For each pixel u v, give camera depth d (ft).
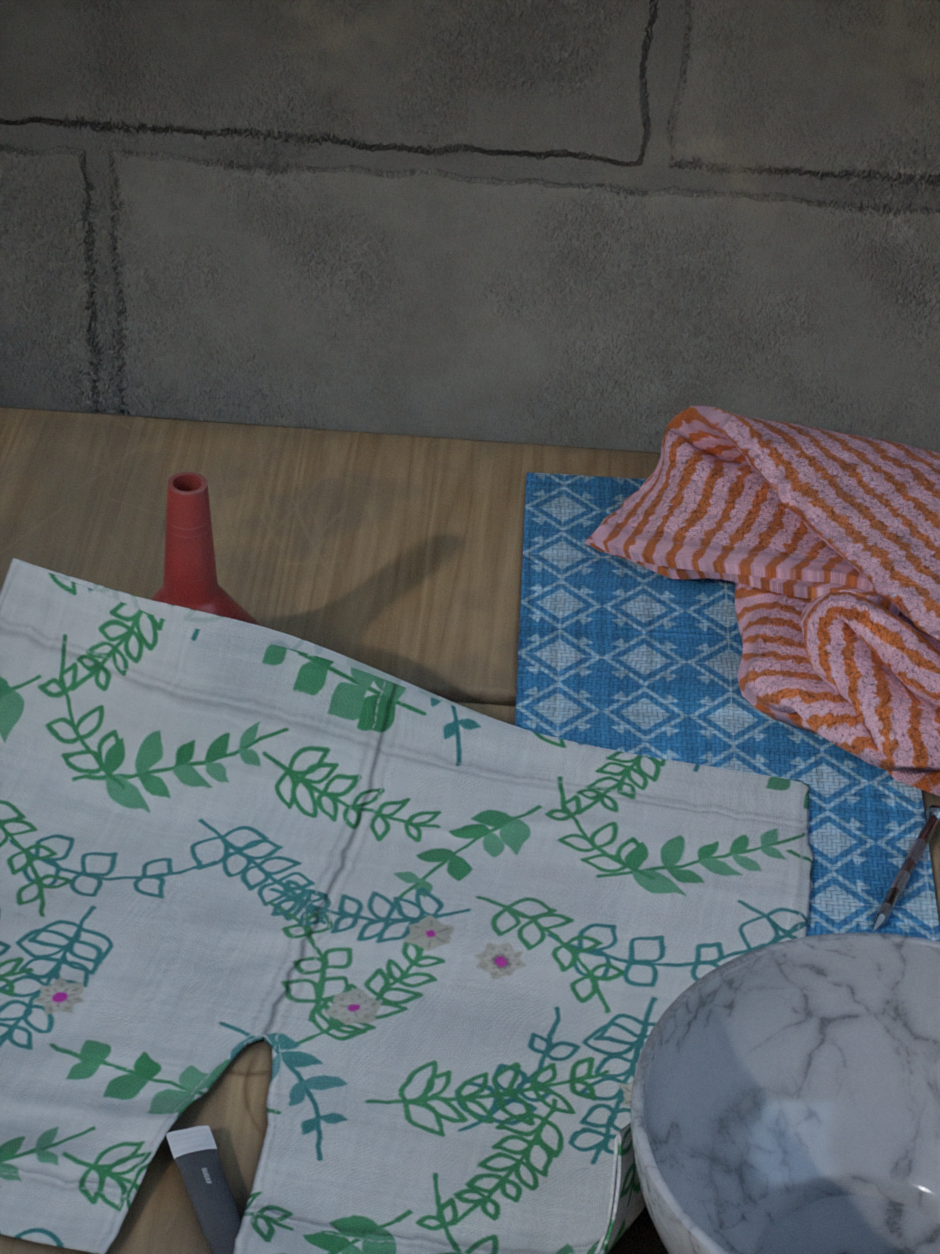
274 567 3.185
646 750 2.946
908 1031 2.463
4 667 2.854
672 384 3.440
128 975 2.644
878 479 3.121
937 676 2.859
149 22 3.194
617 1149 2.304
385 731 2.887
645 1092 2.292
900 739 2.844
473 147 3.262
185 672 2.790
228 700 2.807
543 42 3.175
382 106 3.238
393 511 3.281
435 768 2.884
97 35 3.208
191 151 3.291
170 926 2.697
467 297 3.385
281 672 2.829
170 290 3.408
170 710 2.801
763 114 3.211
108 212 3.348
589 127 3.236
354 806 2.847
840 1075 2.470
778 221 3.293
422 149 3.268
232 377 3.478
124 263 3.389
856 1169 2.456
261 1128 2.512
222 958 2.665
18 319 3.448
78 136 3.289
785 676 2.959
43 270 3.403
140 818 2.818
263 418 3.512
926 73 3.166
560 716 2.985
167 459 3.349
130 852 2.785
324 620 3.110
